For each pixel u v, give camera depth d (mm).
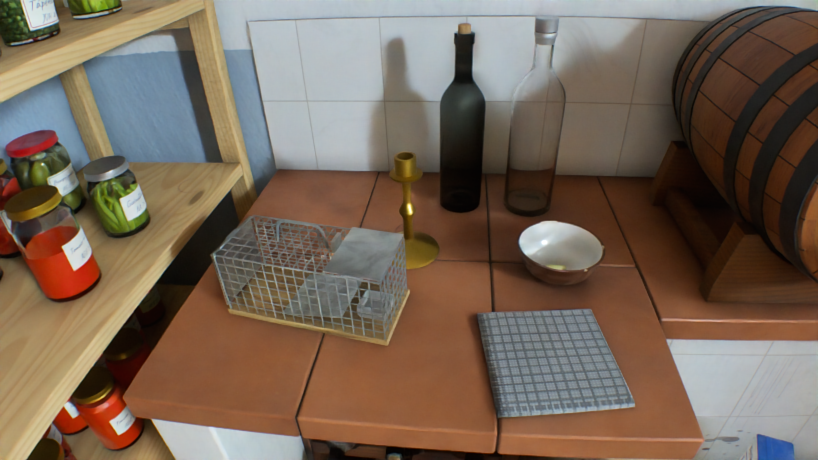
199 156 1023
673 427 485
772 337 616
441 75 864
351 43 849
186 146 1012
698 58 708
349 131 945
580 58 821
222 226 1123
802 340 614
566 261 711
